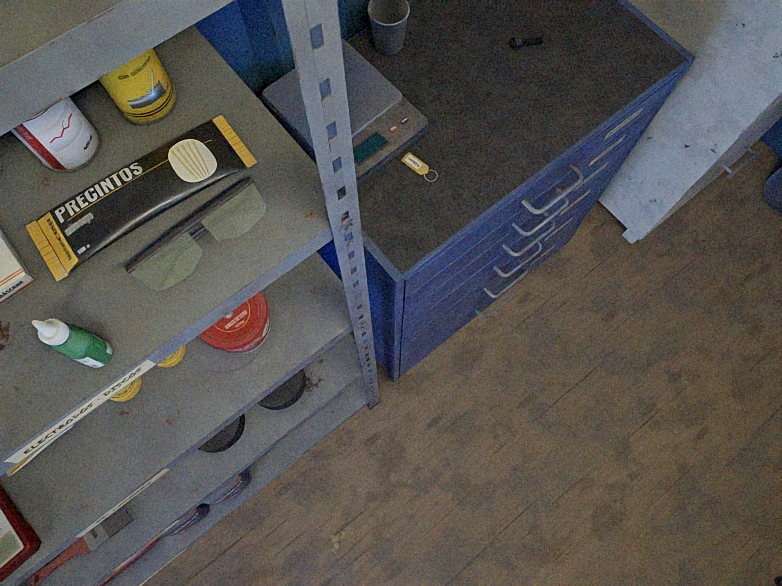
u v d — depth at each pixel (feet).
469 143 3.426
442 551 5.405
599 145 3.761
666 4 4.275
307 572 5.340
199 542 5.419
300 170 2.078
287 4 1.107
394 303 3.477
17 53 0.865
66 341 1.654
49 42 0.876
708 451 5.715
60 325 1.619
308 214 2.020
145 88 1.989
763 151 6.845
